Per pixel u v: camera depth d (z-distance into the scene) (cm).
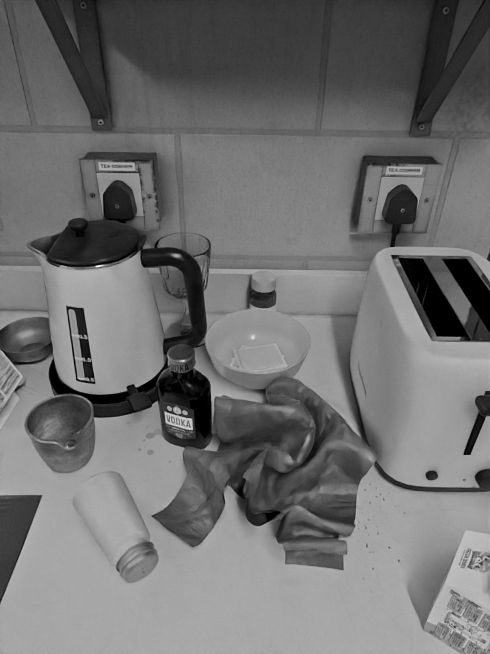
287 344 76.9
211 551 52.3
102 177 71.2
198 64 66.8
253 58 66.3
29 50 66.0
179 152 73.5
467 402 50.0
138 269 61.8
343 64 66.6
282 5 62.8
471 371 48.4
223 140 72.5
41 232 81.2
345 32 64.5
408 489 58.8
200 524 54.4
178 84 68.2
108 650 44.7
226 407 58.1
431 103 65.8
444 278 60.5
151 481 59.3
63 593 48.7
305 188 76.5
